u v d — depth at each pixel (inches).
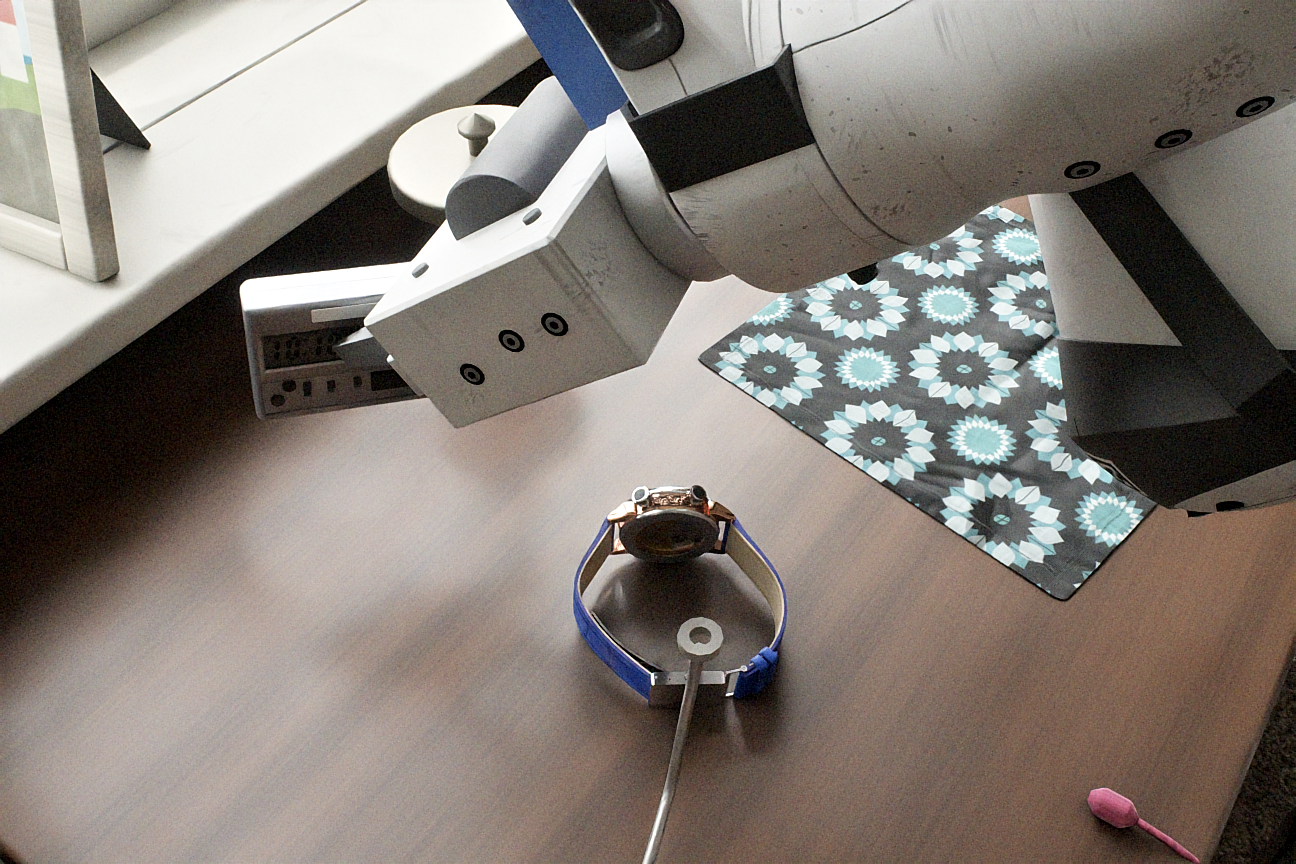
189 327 25.53
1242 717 19.30
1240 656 20.06
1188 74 10.52
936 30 11.24
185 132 24.64
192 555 21.52
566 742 19.06
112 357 24.93
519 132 15.31
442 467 22.90
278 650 20.20
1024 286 26.28
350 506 22.27
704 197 13.14
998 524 21.90
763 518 22.06
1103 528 21.83
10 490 22.54
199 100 25.43
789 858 17.79
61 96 19.45
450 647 20.24
